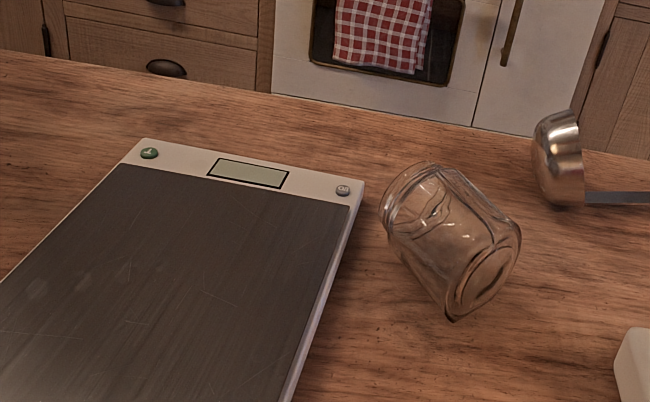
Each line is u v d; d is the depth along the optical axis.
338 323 0.411
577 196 0.526
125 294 0.372
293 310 0.384
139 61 1.809
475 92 1.867
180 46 1.791
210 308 0.374
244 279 0.395
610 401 0.411
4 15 1.733
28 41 1.770
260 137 0.550
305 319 0.380
